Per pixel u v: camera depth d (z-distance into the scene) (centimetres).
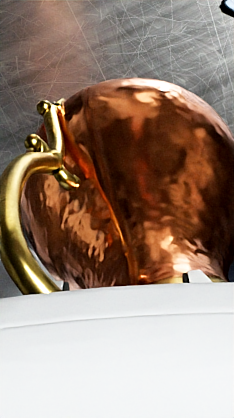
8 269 20.3
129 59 61.4
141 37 60.8
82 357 6.1
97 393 5.9
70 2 58.2
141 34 60.7
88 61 60.6
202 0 60.7
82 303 6.8
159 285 7.2
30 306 6.9
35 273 20.1
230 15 61.8
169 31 61.2
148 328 6.3
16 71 59.5
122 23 59.9
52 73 60.3
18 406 6.0
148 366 6.0
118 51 60.9
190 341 6.2
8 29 57.9
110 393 5.9
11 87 60.0
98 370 6.0
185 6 60.5
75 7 58.4
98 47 60.3
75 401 5.9
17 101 60.7
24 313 6.8
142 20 60.2
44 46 59.2
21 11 57.6
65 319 6.6
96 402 5.9
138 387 5.9
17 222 21.3
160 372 6.0
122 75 61.9
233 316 6.4
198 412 5.9
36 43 58.9
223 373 6.0
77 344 6.2
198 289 7.0
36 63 59.7
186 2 60.4
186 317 6.4
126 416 5.9
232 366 6.0
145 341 6.2
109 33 60.0
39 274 20.1
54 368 6.1
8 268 20.3
